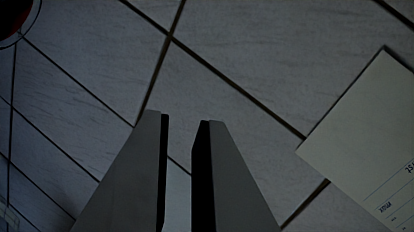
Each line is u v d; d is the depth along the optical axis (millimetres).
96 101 629
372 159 448
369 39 389
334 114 444
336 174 481
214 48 479
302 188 518
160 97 559
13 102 747
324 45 414
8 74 712
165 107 564
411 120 405
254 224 105
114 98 605
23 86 706
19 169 870
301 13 409
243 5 435
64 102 670
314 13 403
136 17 511
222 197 109
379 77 400
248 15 438
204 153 120
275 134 498
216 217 104
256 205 109
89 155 709
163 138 120
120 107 608
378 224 488
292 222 555
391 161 438
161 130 122
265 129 502
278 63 449
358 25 387
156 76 546
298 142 488
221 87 503
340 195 495
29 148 802
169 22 492
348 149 457
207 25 468
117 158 110
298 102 461
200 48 488
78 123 679
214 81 503
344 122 443
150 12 498
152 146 116
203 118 540
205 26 470
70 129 699
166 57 521
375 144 437
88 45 577
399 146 425
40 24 606
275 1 416
